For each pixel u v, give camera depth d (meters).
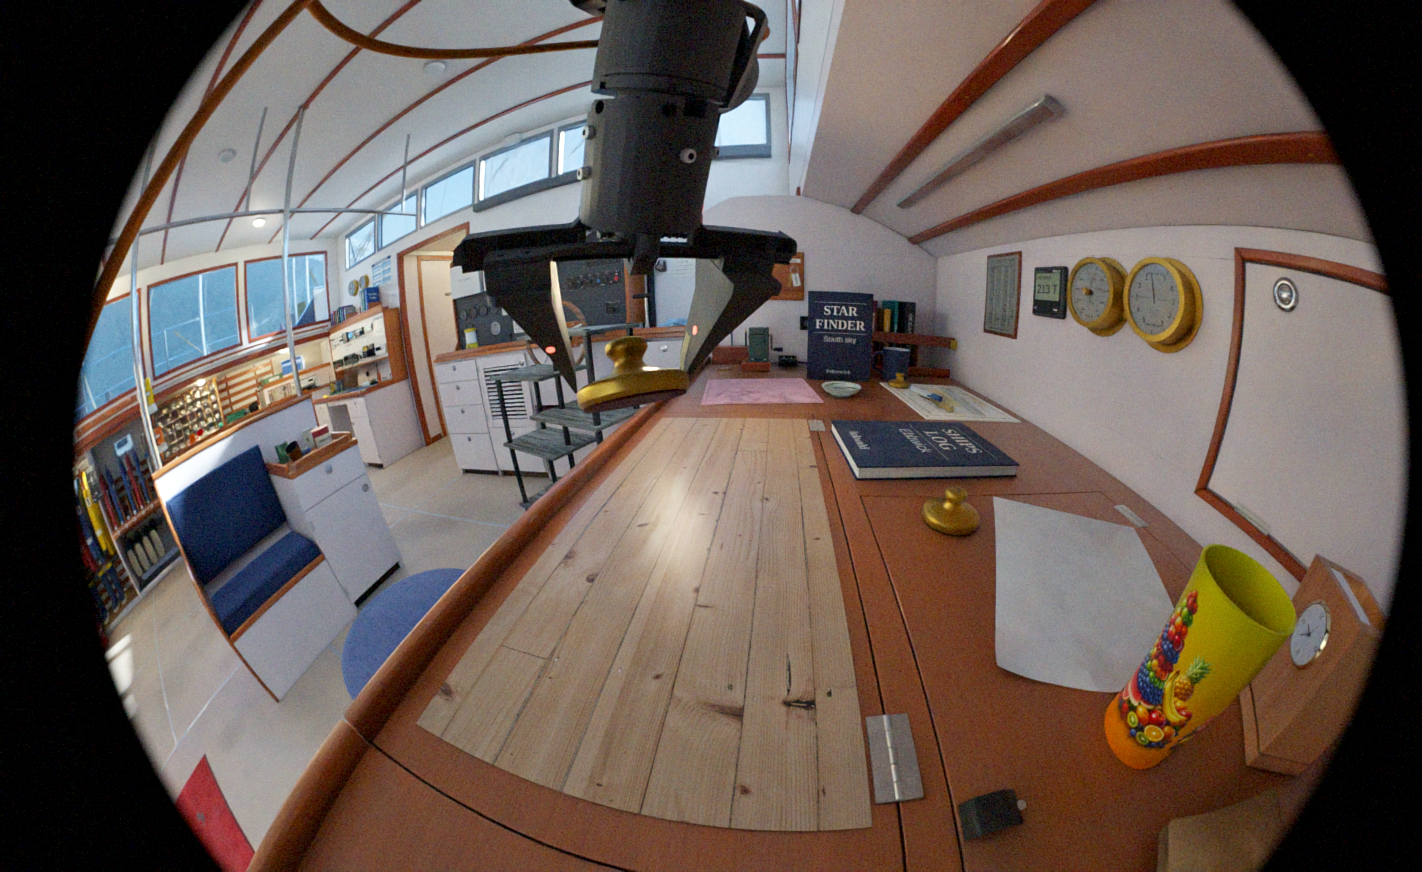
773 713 0.186
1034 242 0.589
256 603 0.502
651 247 0.137
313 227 1.642
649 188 0.120
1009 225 0.613
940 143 0.475
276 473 0.777
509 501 2.078
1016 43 0.160
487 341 2.289
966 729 0.157
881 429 0.585
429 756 0.123
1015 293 0.700
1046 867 0.061
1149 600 0.197
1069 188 0.349
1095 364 0.470
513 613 0.250
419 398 2.903
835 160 0.735
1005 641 0.210
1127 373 0.391
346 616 0.954
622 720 0.178
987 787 0.118
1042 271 0.569
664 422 0.696
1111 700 0.134
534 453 1.577
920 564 0.306
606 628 0.247
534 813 0.113
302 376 2.379
